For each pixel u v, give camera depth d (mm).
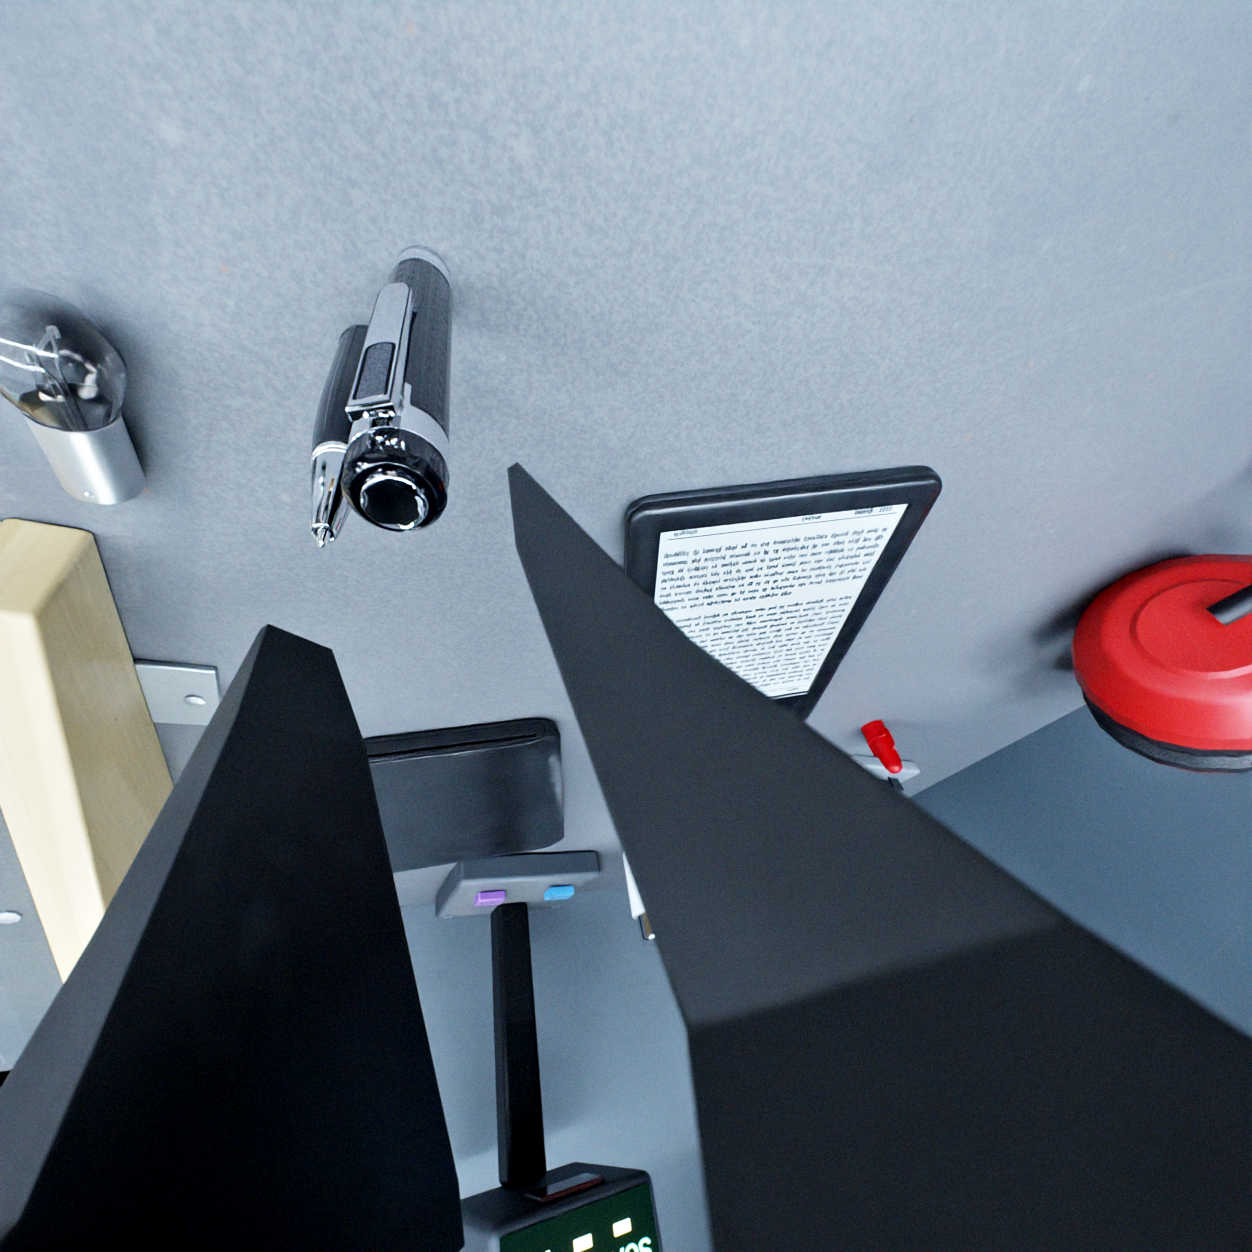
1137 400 177
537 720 262
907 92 105
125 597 164
